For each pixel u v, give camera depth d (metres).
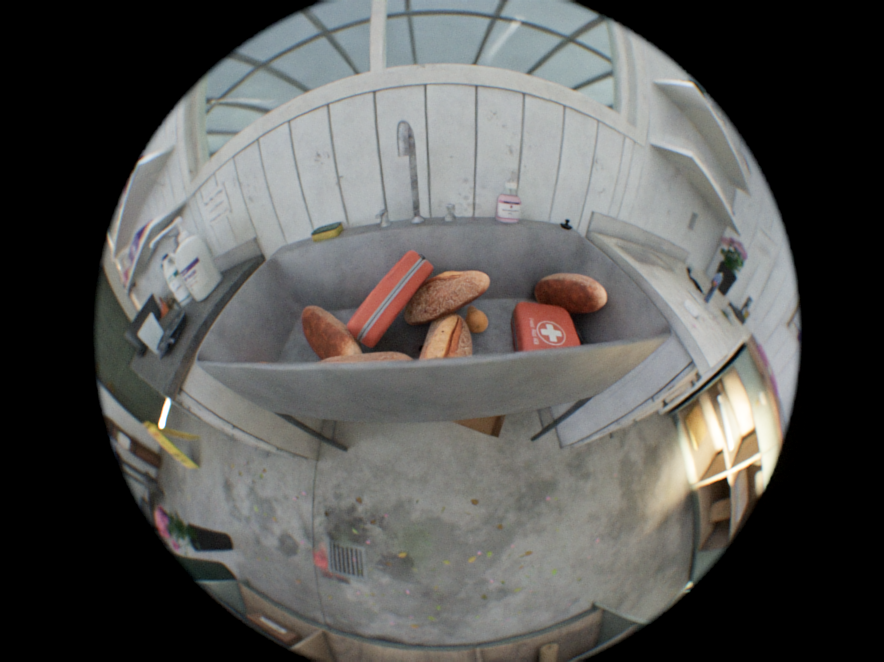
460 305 0.497
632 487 0.615
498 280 0.659
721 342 0.211
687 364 0.257
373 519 0.661
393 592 0.373
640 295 0.339
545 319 0.533
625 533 0.426
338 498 0.711
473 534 0.624
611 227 0.567
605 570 0.298
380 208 0.546
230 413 0.377
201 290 0.361
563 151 0.400
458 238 0.551
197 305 0.368
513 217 0.533
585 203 0.531
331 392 0.278
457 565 0.508
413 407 0.342
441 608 0.314
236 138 0.199
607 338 0.465
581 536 0.516
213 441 0.706
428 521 0.675
